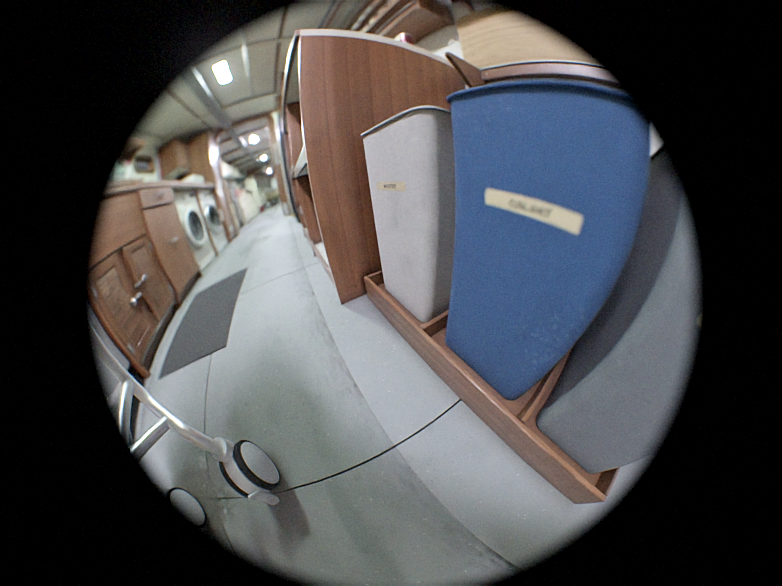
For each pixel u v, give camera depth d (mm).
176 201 641
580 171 72
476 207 188
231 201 2258
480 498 144
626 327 80
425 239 304
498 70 211
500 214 165
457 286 277
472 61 236
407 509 148
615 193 53
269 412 287
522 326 192
